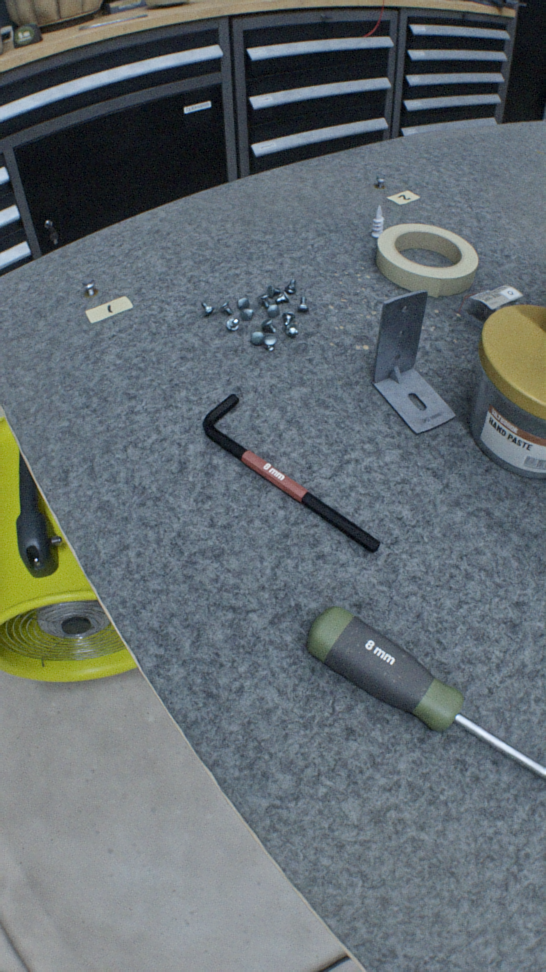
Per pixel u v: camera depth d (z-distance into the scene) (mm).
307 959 847
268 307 555
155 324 553
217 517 431
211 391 500
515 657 365
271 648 376
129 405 494
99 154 1339
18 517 843
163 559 413
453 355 522
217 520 430
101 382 511
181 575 406
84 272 613
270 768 333
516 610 384
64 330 556
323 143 1717
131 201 1515
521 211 693
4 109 1066
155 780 1053
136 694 1151
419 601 391
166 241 640
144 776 1057
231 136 1521
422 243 616
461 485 442
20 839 970
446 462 454
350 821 313
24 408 499
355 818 314
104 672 1100
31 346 546
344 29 1376
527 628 376
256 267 601
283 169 744
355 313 555
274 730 347
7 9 1150
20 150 1193
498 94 1895
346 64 1501
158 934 876
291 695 359
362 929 275
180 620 388
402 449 462
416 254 616
